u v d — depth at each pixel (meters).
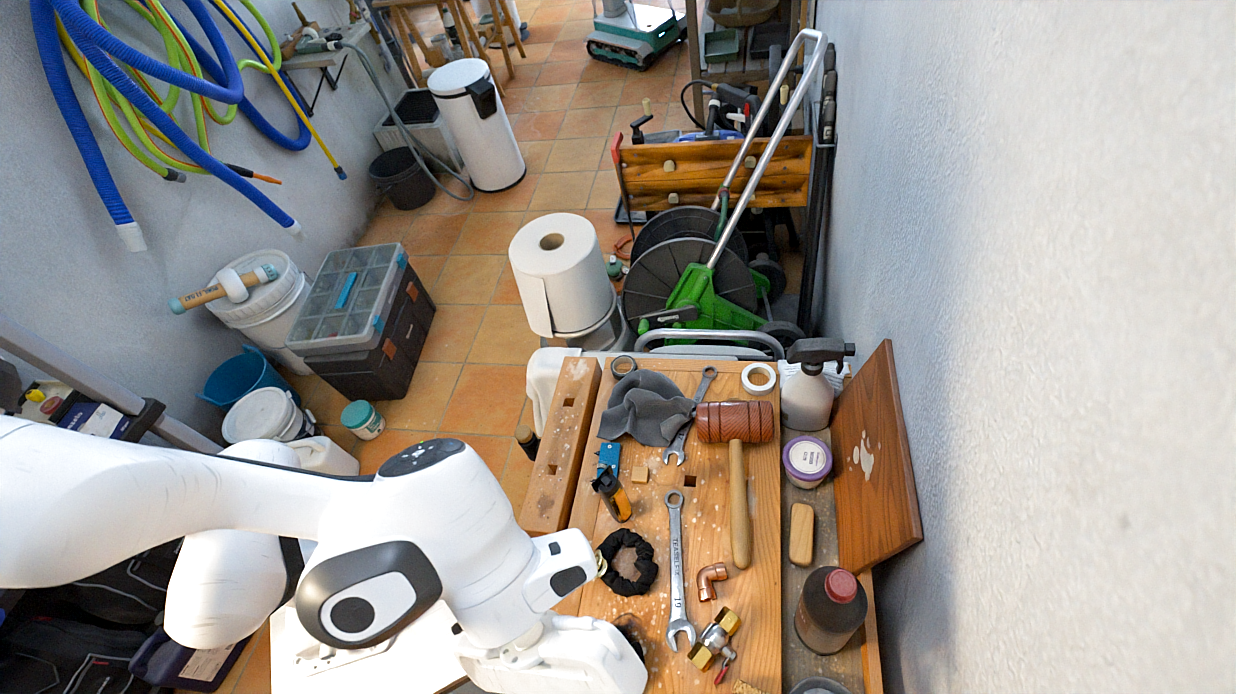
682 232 1.704
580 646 0.469
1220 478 0.240
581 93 3.556
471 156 2.863
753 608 0.795
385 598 0.425
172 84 1.706
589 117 3.357
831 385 0.926
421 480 0.435
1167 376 0.274
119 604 1.580
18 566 0.366
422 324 2.393
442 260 2.748
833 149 1.575
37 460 0.379
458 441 0.483
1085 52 0.346
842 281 1.363
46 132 1.678
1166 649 0.268
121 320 1.891
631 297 1.552
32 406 1.517
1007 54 0.463
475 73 2.619
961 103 0.566
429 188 3.060
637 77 3.564
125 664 1.559
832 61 1.558
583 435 1.045
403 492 0.433
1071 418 0.353
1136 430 0.294
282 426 1.949
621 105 3.383
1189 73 0.261
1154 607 0.277
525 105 3.580
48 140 1.684
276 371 2.233
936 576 0.611
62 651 1.428
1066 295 0.365
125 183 1.891
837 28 1.547
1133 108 0.299
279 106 2.484
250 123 2.344
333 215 2.812
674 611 0.803
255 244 2.380
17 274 1.622
